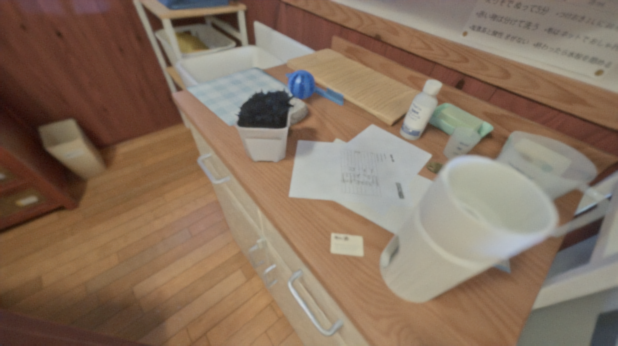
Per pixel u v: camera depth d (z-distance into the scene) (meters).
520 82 0.484
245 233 0.745
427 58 0.599
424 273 0.233
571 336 0.329
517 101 0.508
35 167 1.133
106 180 1.427
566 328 0.347
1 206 1.093
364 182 0.413
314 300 0.435
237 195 0.555
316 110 0.564
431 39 0.572
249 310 1.010
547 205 0.177
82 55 1.272
